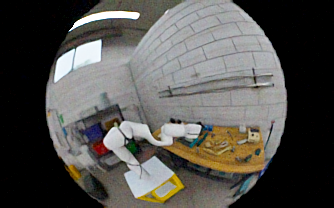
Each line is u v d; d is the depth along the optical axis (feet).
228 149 1.463
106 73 5.576
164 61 3.808
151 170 1.801
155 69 4.564
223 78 2.017
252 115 1.491
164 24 2.637
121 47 6.324
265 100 0.900
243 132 1.627
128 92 7.303
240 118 1.956
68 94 2.499
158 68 4.373
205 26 1.571
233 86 1.829
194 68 2.848
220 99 2.477
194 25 1.823
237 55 1.365
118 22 4.234
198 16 1.412
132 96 7.605
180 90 3.799
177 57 3.188
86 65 3.794
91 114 3.565
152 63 4.556
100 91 5.256
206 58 2.305
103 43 4.608
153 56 4.246
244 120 1.821
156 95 5.481
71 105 2.831
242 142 1.279
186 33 2.272
